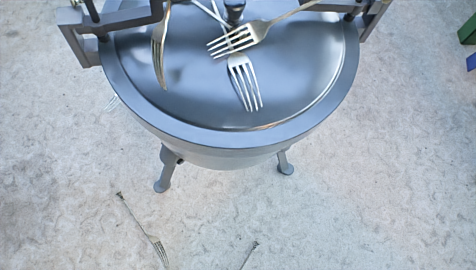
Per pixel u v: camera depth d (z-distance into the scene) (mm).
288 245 653
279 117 341
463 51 870
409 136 764
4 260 606
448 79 832
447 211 703
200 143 329
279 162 661
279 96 346
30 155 682
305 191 697
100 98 742
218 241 647
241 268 623
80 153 692
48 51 778
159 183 672
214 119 334
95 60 384
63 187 663
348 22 401
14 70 753
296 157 724
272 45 363
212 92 340
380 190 710
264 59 356
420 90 814
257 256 641
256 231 659
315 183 705
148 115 336
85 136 707
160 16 340
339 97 360
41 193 656
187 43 357
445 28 895
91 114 726
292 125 344
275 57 359
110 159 692
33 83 744
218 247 642
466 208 709
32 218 637
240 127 335
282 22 376
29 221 634
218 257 636
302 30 377
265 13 377
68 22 325
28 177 665
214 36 360
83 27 332
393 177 723
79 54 367
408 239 675
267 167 711
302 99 350
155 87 342
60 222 638
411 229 683
